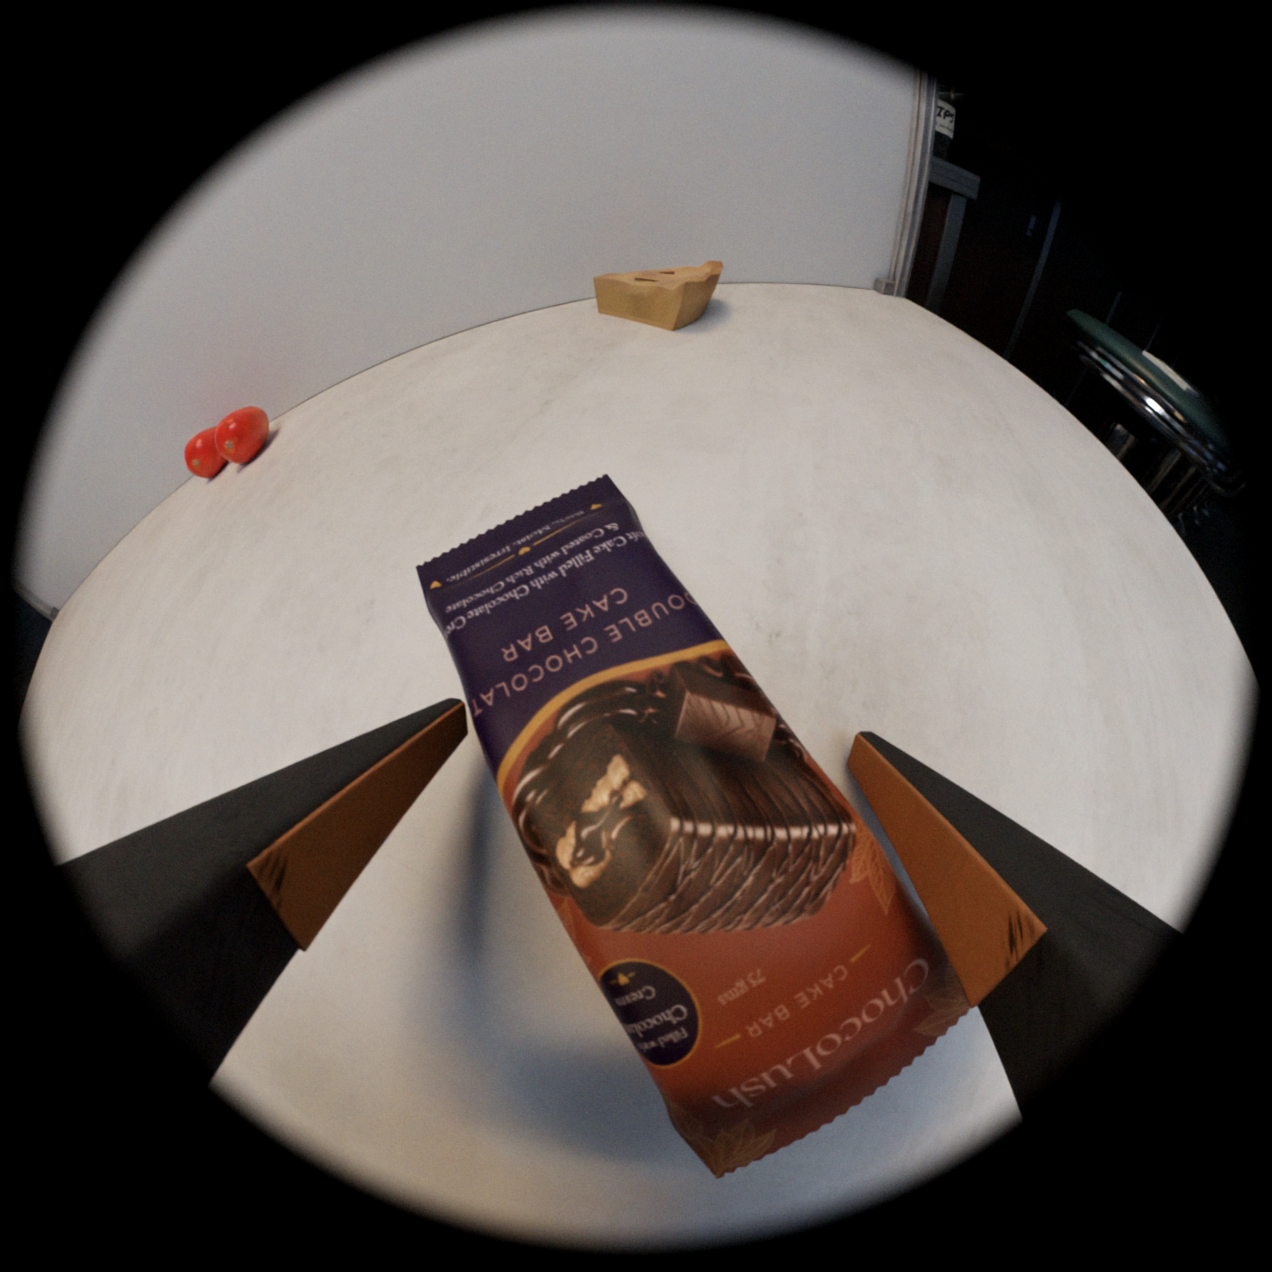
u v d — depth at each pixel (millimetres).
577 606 102
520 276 284
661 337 243
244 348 228
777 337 236
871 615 120
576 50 101
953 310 605
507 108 140
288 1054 54
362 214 182
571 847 72
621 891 67
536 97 137
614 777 79
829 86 124
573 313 296
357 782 54
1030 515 137
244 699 126
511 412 204
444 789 105
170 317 152
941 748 95
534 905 87
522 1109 55
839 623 119
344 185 152
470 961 79
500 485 169
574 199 230
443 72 94
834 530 139
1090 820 71
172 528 238
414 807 102
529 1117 54
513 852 95
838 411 180
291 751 113
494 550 128
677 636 95
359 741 66
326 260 203
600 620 99
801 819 72
